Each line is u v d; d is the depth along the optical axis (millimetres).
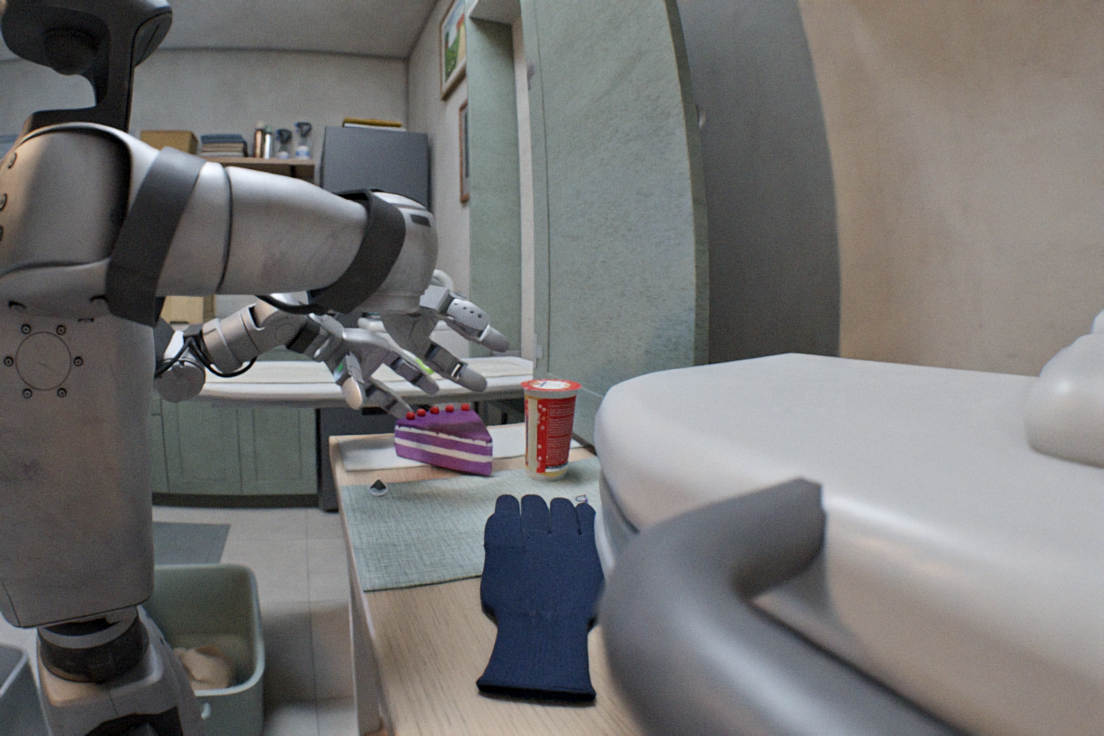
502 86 1259
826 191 422
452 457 523
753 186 537
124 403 229
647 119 435
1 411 178
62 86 2296
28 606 187
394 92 2781
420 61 2481
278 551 1643
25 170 150
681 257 389
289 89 2633
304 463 2016
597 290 568
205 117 2515
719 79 578
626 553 73
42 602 194
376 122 2231
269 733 753
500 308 1235
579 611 237
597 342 564
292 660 1029
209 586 1104
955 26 236
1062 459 52
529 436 489
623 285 502
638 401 189
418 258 265
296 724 793
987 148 229
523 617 236
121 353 227
